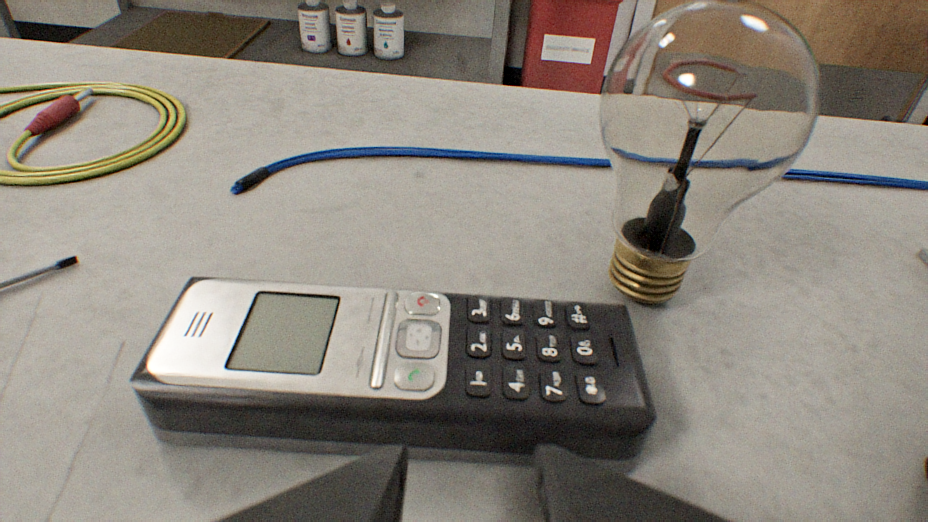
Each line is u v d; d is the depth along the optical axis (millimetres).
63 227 238
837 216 272
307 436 157
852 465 171
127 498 153
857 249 253
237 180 263
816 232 261
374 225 249
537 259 237
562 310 179
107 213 246
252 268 224
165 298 209
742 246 250
